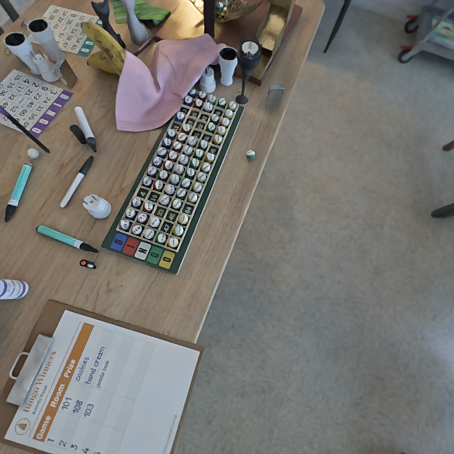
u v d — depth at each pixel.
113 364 0.431
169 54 0.582
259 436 1.036
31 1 1.681
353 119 1.571
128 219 0.496
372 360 1.154
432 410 1.109
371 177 1.451
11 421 0.399
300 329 1.173
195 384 1.076
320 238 1.316
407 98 1.656
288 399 1.083
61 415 0.404
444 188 1.464
